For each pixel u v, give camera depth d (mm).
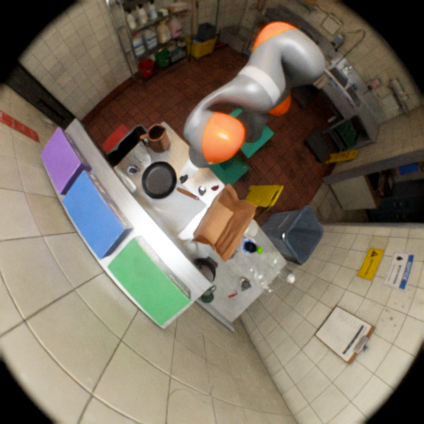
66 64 676
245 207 733
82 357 150
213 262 908
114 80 1403
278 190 1364
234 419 231
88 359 157
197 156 429
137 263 346
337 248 1004
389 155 861
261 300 1345
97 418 75
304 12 761
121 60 1202
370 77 849
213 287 959
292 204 1974
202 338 559
